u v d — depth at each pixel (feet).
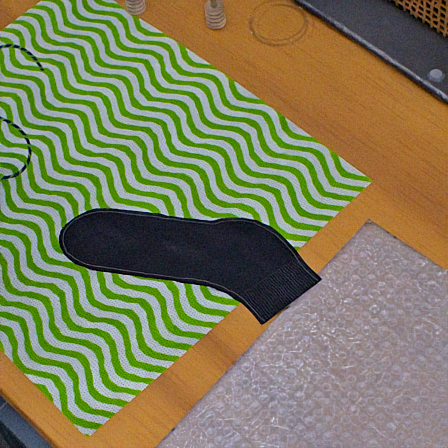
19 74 3.750
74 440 3.146
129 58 3.743
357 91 3.618
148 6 3.850
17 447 5.864
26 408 3.200
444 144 3.503
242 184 3.482
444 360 3.174
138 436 3.139
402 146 3.510
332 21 3.696
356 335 3.230
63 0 3.890
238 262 3.350
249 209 3.439
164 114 3.625
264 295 3.298
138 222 3.437
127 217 3.448
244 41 3.746
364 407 3.130
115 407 3.179
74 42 3.795
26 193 3.526
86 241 3.421
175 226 3.421
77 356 3.258
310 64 3.682
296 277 3.315
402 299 3.268
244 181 3.486
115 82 3.701
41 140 3.615
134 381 3.210
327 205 3.427
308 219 3.409
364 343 3.214
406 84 3.619
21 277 3.390
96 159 3.564
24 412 3.199
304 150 3.523
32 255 3.422
